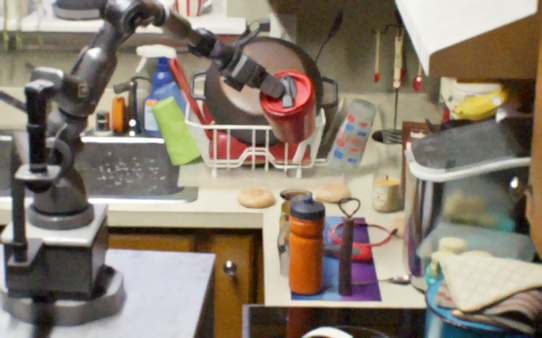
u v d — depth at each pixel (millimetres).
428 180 2879
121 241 3427
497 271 2485
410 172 2954
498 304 2441
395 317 2856
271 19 3902
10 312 2851
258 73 3088
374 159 3758
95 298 2824
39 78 2297
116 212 3385
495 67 1965
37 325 2811
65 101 2308
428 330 2532
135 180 3897
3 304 2866
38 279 2796
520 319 2418
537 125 1898
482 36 1951
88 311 2818
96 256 2831
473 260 2520
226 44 3009
